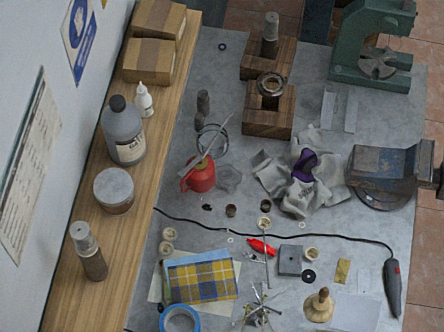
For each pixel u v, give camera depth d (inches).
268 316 81.42
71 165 66.36
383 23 82.75
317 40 114.28
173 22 73.84
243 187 87.65
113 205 66.58
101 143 71.77
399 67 93.61
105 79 72.55
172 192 87.43
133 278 66.35
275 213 86.32
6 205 51.67
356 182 85.12
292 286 82.79
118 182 67.14
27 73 51.69
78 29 60.75
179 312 81.15
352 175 83.95
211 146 83.78
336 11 120.42
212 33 96.43
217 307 81.83
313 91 92.86
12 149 51.14
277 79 85.29
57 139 60.62
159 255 84.28
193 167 84.18
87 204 69.22
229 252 84.44
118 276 66.41
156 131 72.26
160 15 74.18
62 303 65.38
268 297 82.29
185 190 86.16
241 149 89.64
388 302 81.93
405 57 92.84
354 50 89.23
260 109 89.48
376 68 91.60
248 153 89.43
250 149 89.64
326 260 83.99
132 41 73.66
